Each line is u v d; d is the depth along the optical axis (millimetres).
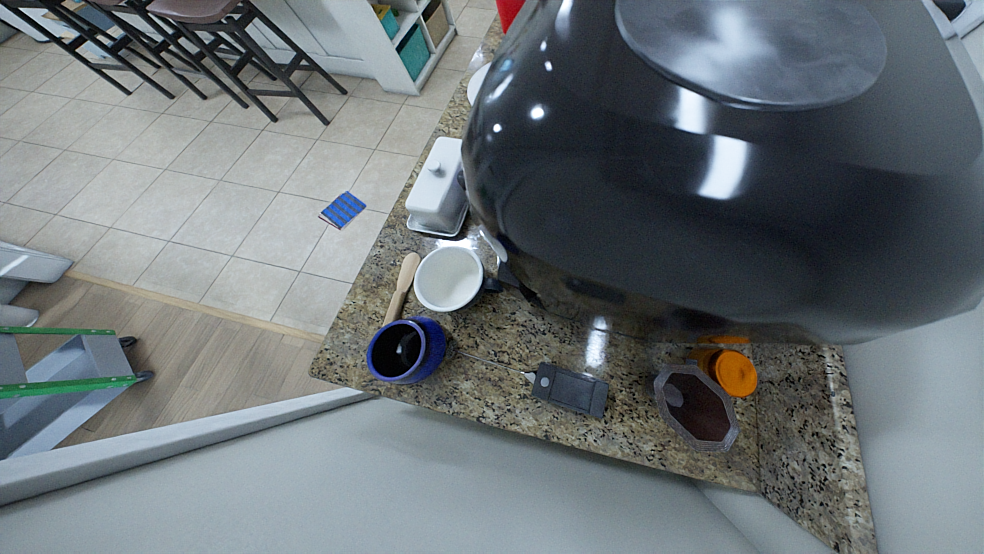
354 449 310
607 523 282
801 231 80
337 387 1129
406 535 209
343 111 1766
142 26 1877
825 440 231
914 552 176
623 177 86
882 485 200
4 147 1656
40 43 2092
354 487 248
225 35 1809
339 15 1395
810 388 254
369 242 1393
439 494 267
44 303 1262
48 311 1247
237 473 230
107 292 1285
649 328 206
